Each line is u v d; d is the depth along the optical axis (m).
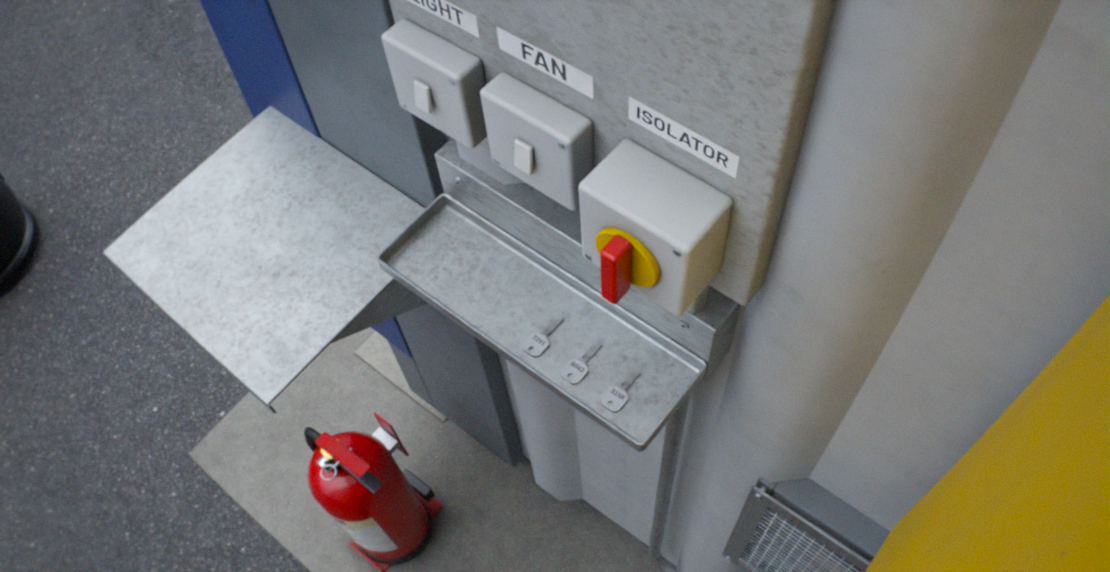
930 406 0.699
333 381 1.910
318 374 1.919
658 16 0.513
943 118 0.450
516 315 0.854
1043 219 0.484
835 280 0.610
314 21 0.837
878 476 0.844
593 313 0.853
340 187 1.019
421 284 0.875
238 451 1.830
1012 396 0.618
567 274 0.856
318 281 0.955
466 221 0.912
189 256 0.977
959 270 0.564
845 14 0.445
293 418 1.867
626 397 0.805
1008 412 0.558
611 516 1.633
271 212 1.004
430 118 0.739
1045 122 0.436
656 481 1.303
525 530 1.734
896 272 0.585
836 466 0.888
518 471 1.797
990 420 0.657
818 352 0.693
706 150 0.578
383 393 1.893
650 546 1.447
